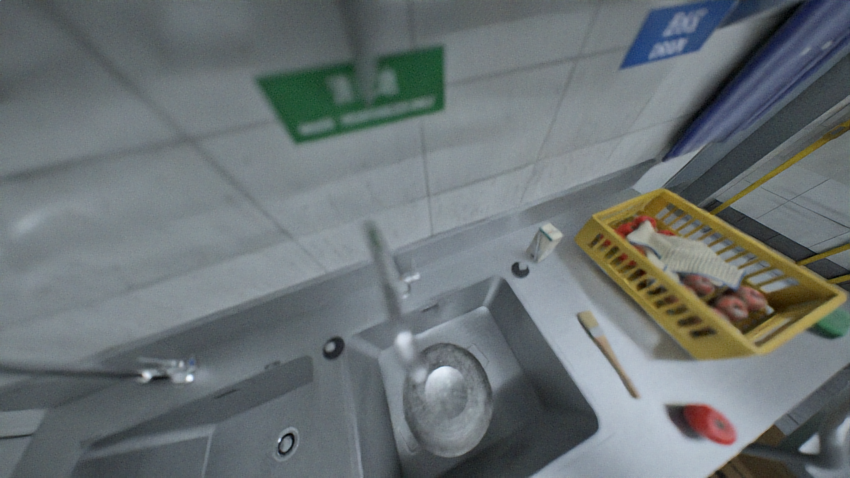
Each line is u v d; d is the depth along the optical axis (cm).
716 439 36.9
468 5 25.1
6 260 26.6
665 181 97.7
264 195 32.8
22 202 23.3
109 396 49.3
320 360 51.4
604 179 68.0
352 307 59.1
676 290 45.8
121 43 18.3
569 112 43.7
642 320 52.9
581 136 50.9
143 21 17.9
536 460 42.6
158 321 44.1
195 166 26.7
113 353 43.6
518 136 43.4
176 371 45.9
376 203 42.4
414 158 38.0
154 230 30.5
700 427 38.2
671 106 55.7
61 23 16.7
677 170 92.9
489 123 38.4
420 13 24.0
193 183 28.0
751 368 45.8
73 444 44.4
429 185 44.2
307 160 31.3
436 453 53.4
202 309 46.2
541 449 45.8
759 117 69.5
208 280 41.0
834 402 48.4
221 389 49.5
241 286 45.5
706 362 46.9
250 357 52.7
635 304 55.3
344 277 53.6
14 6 15.5
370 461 44.6
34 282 29.7
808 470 41.1
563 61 35.1
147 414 46.8
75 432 45.6
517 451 50.5
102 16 17.1
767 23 46.2
